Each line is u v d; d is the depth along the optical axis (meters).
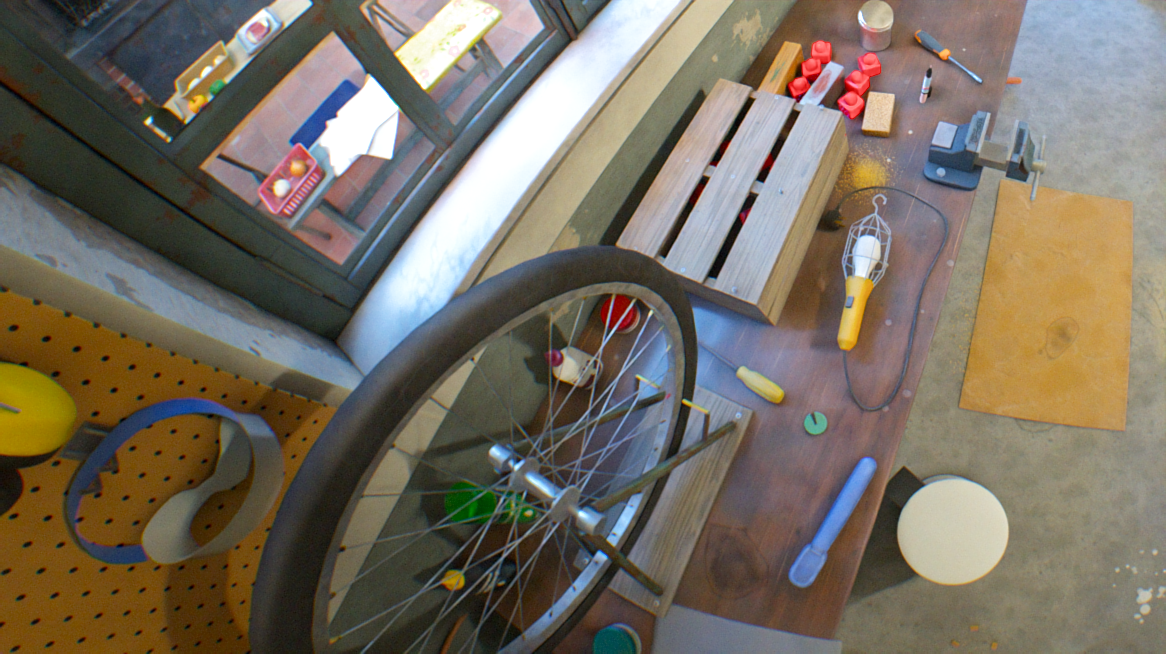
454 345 0.273
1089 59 2.623
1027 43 2.680
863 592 1.014
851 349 0.859
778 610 0.515
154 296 0.171
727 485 0.655
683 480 0.640
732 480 0.662
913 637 0.923
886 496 1.236
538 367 0.687
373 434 0.191
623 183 0.903
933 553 0.864
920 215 1.074
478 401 0.549
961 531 0.904
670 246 0.964
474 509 0.419
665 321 0.595
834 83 1.241
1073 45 2.688
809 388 0.798
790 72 1.269
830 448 0.725
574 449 0.642
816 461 0.706
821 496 0.663
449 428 0.486
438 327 0.271
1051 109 2.383
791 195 0.918
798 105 1.079
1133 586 1.026
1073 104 2.411
